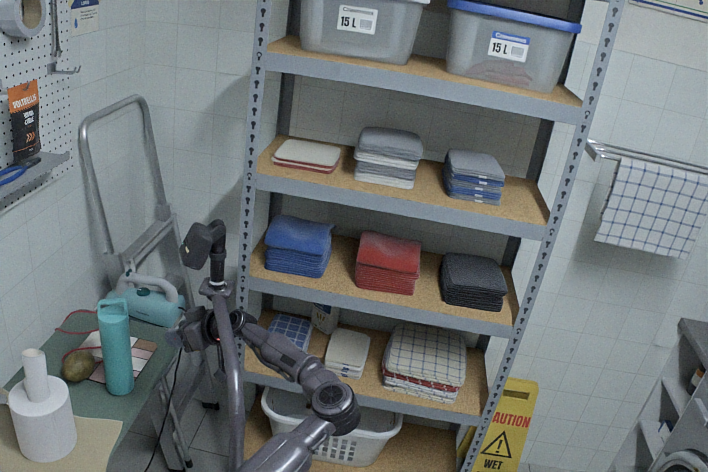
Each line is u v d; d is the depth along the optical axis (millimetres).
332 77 1438
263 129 1946
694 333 1929
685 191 1577
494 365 2243
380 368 2022
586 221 1923
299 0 1731
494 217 1543
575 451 2394
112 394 1338
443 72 1501
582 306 2071
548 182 1884
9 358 1402
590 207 1899
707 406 1744
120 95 1773
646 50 1652
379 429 2318
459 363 1932
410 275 1731
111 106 1698
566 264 2006
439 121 1849
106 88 1673
